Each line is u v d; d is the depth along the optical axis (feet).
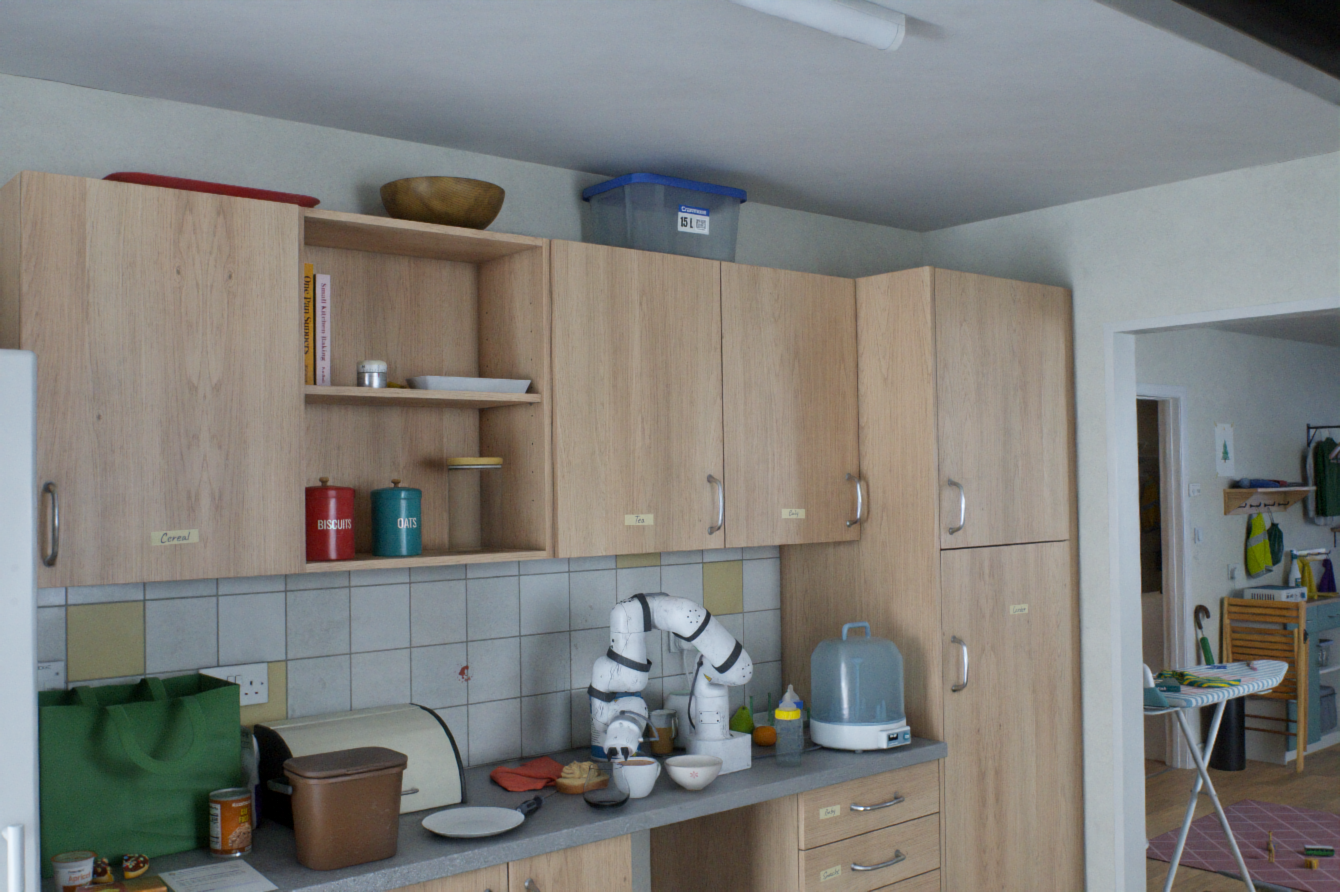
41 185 7.030
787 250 12.333
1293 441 25.086
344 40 7.477
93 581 7.142
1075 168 10.878
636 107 8.944
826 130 9.606
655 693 11.069
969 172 10.985
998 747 11.147
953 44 7.718
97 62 7.745
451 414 9.803
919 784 10.438
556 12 7.101
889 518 11.064
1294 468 25.074
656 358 9.865
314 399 8.635
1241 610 22.553
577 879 8.208
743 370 10.457
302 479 8.041
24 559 5.963
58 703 7.789
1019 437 11.500
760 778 9.368
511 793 9.019
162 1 6.798
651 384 9.824
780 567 12.104
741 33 7.485
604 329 9.549
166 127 8.525
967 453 10.997
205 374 7.598
